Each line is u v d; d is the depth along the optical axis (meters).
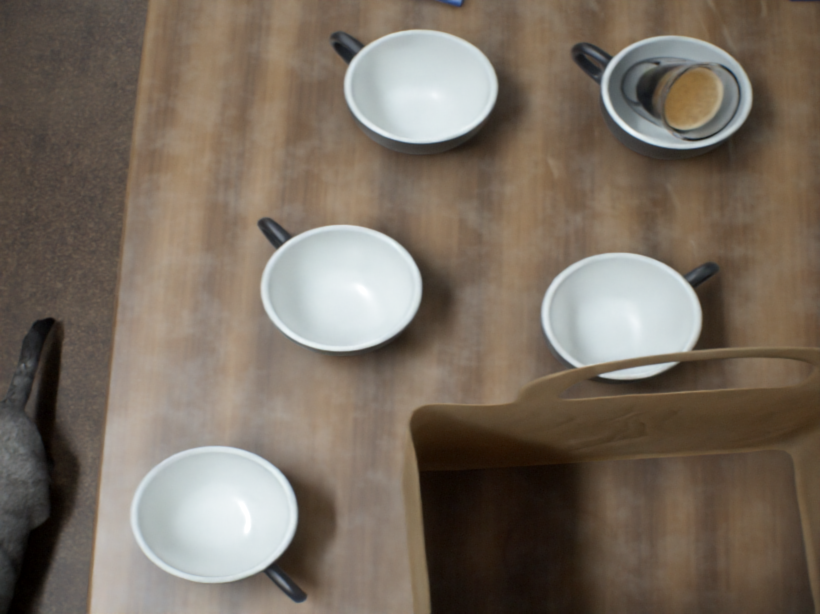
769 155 1.016
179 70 1.028
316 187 1.003
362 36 1.038
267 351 0.969
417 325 0.976
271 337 0.971
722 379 0.968
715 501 0.944
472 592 0.924
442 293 0.982
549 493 0.944
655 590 0.926
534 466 0.949
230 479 0.924
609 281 0.956
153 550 0.874
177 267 0.985
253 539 0.921
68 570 1.823
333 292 0.973
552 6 1.048
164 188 1.001
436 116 1.012
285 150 1.011
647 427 0.813
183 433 0.951
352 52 0.976
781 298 0.985
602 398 0.702
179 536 0.916
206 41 1.035
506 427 0.777
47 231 1.956
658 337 0.957
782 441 0.928
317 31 1.039
